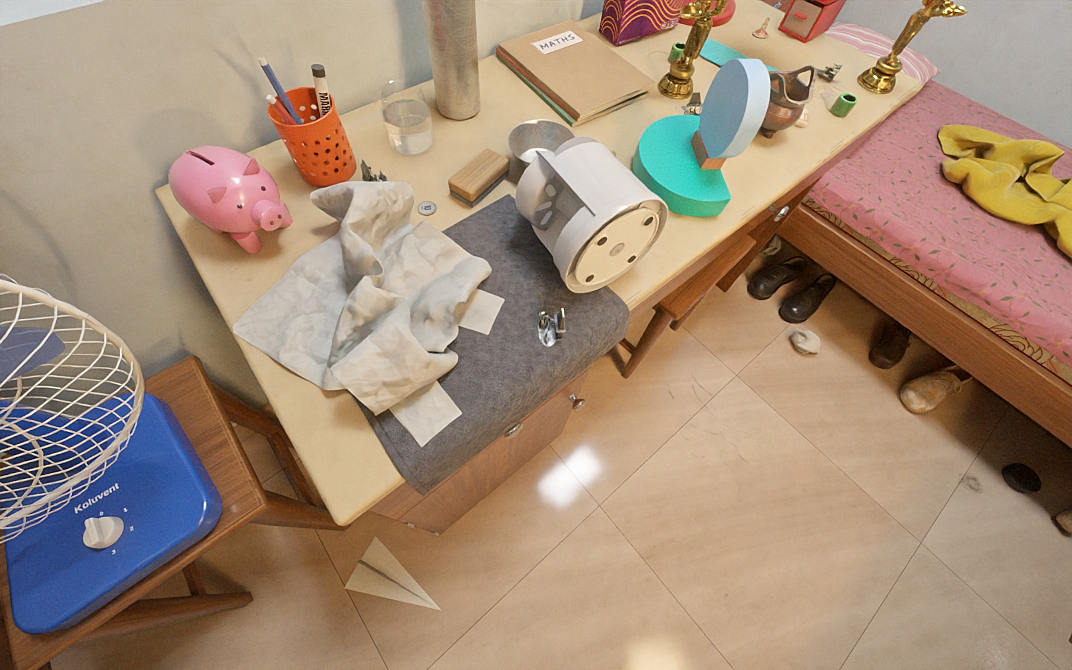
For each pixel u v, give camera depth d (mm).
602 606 1001
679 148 619
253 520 670
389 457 426
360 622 965
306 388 458
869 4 1461
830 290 1406
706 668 952
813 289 1386
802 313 1373
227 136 618
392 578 1008
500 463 828
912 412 1277
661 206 471
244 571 1003
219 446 663
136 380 456
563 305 519
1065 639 1009
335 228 568
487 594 1002
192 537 572
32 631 508
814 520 1115
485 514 1087
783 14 916
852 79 802
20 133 481
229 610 917
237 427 1093
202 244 546
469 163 599
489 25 762
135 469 599
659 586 1026
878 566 1068
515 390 464
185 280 733
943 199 1103
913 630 1005
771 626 996
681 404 1257
